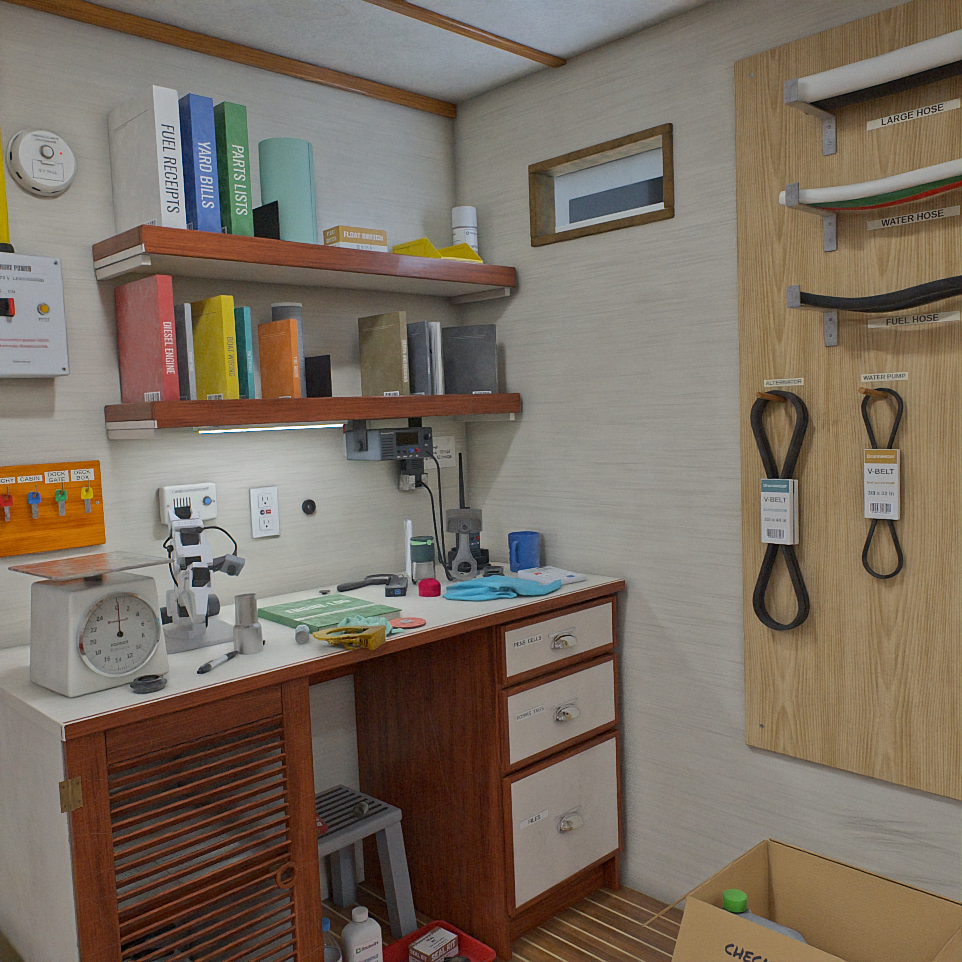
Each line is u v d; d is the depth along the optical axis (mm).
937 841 1701
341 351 2234
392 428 2166
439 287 2274
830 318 1741
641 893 2218
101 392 1831
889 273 1660
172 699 1376
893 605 1707
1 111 1687
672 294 2013
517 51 2079
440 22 1907
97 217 1815
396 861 2049
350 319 2250
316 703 2216
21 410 1728
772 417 1850
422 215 2400
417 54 2098
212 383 1840
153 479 1912
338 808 2072
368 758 2272
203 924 1929
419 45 2047
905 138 1620
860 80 1543
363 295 2275
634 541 2147
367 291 2283
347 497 2261
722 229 1911
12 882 1535
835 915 1728
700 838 2085
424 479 2371
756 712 1935
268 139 1924
